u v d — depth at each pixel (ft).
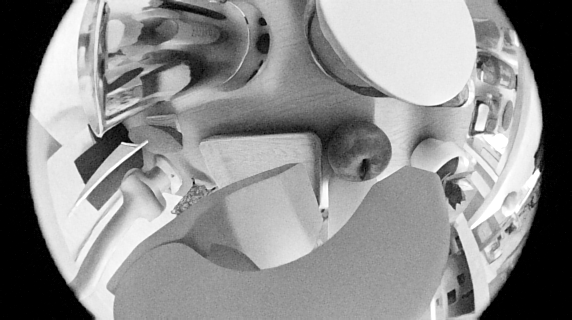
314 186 0.708
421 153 0.444
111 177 0.621
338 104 0.501
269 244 0.241
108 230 0.319
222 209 0.190
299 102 0.527
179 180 0.965
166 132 0.535
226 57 0.280
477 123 0.717
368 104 0.474
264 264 0.225
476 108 0.675
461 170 0.322
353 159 0.389
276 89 0.517
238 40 0.283
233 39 0.263
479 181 1.469
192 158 0.820
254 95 0.544
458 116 0.361
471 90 0.247
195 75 0.231
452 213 3.799
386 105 0.458
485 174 1.237
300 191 0.296
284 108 0.550
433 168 0.344
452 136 0.417
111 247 0.278
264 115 0.581
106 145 0.639
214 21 0.185
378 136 0.370
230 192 0.209
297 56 0.440
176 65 0.165
